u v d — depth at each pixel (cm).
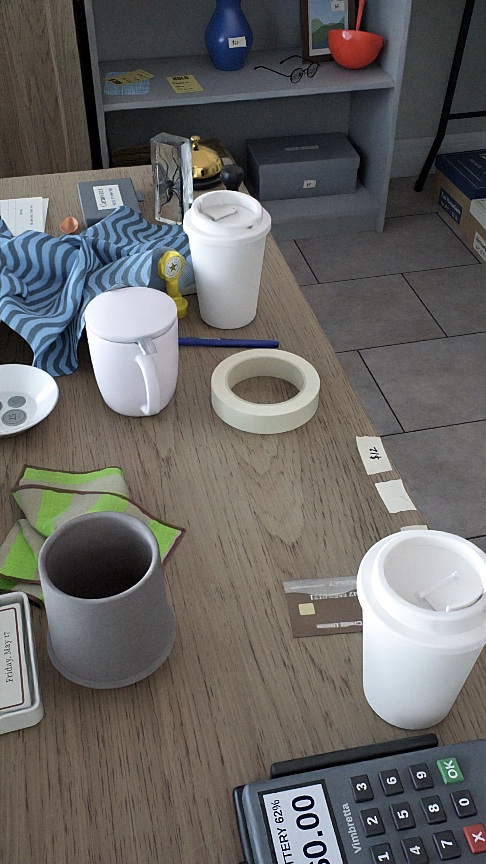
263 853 48.4
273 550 70.3
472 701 59.9
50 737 57.7
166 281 93.9
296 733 58.0
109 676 57.5
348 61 236.2
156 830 53.1
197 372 88.5
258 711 59.2
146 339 75.2
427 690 53.7
